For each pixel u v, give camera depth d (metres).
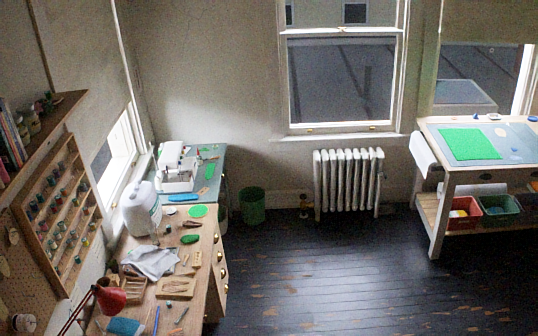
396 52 3.186
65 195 1.867
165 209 2.766
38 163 1.706
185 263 2.348
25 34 1.575
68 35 1.972
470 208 3.417
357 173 3.492
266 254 3.459
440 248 3.259
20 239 1.503
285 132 3.555
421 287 3.104
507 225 3.298
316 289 3.142
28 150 1.367
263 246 3.536
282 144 3.551
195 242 2.502
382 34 3.081
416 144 3.185
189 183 2.850
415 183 3.668
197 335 1.967
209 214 2.711
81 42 2.124
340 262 3.357
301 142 3.547
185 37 2.991
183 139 3.499
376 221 3.740
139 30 2.932
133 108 2.986
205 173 3.083
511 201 3.342
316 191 3.588
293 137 3.536
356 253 3.431
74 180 1.978
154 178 3.066
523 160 2.831
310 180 3.800
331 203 3.672
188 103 3.309
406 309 2.947
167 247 2.448
